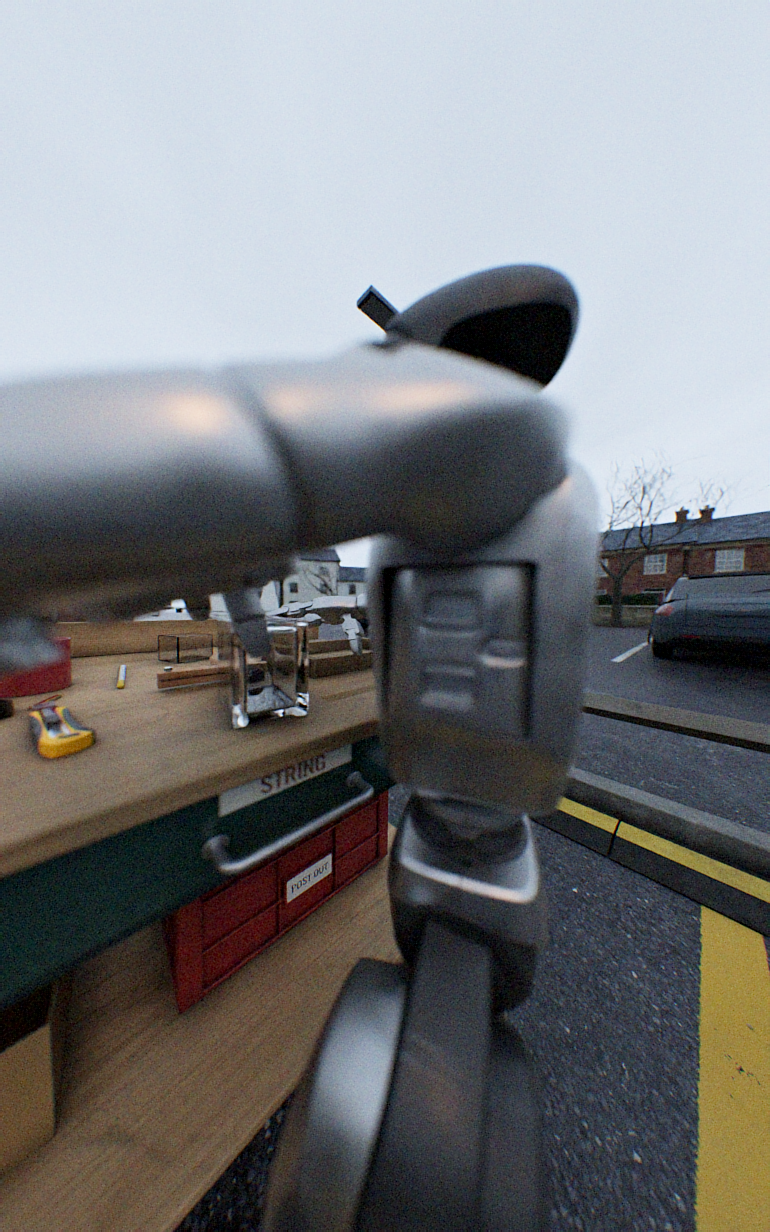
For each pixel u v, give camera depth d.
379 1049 0.154
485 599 0.158
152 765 0.238
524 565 0.154
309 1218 0.131
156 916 0.238
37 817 0.179
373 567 0.183
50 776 0.222
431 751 0.180
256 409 0.066
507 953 0.193
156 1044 0.388
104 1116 0.333
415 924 0.213
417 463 0.080
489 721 0.160
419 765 0.196
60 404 0.054
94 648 0.728
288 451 0.067
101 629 0.735
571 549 0.141
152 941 0.506
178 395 0.061
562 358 0.229
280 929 0.506
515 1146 0.132
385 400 0.072
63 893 0.197
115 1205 0.284
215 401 0.062
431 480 0.085
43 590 0.065
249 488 0.068
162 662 0.658
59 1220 0.277
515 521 0.147
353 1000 0.176
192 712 0.355
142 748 0.266
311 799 0.321
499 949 0.194
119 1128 0.326
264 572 0.175
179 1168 0.303
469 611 0.172
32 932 0.188
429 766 0.194
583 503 0.141
